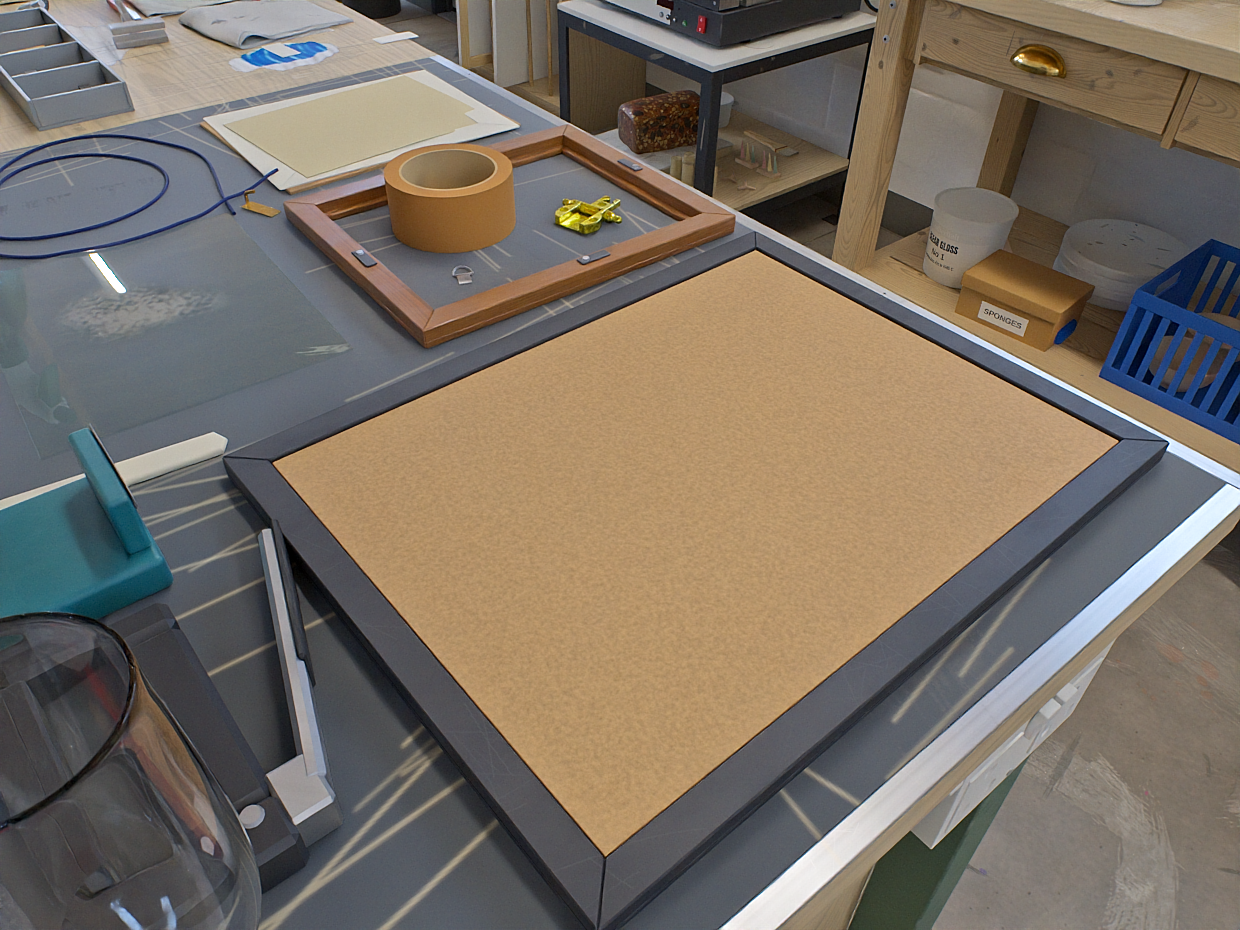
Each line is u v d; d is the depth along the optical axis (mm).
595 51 3063
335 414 569
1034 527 505
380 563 481
